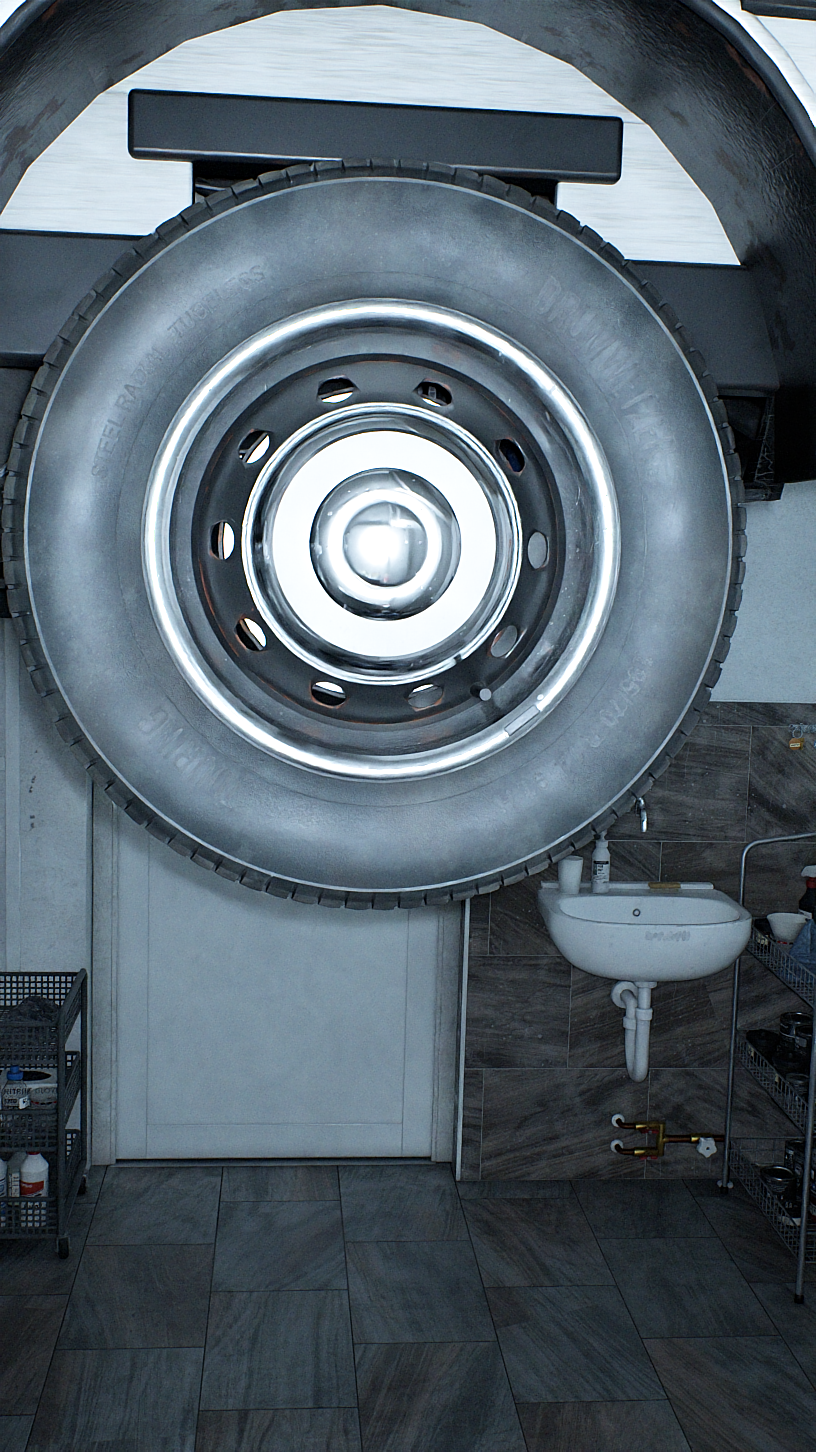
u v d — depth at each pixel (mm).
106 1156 4285
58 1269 3664
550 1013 4217
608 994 4226
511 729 1191
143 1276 3642
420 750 1204
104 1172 4240
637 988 4217
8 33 1003
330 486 1147
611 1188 4233
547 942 4191
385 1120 4362
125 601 1148
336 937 4281
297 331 1143
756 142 1228
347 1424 3050
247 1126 4322
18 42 1104
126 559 1147
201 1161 4323
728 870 4213
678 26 1173
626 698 1182
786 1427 3086
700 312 1391
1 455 1580
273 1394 3150
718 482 1171
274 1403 3117
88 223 1347
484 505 1167
